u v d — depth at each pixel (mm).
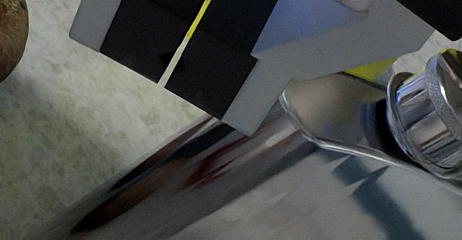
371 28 136
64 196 329
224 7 152
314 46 142
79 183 336
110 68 371
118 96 367
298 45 143
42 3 362
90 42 158
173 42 152
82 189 336
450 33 122
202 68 154
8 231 309
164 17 150
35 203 320
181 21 149
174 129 379
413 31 134
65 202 329
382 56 139
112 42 157
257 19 153
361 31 137
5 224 309
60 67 354
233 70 152
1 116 327
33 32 353
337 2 143
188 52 153
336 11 142
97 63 367
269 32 150
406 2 122
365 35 137
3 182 316
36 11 359
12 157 323
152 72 158
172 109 383
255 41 151
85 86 358
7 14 300
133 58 158
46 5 363
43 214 320
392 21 134
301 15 147
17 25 303
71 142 342
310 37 141
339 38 139
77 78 357
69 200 330
